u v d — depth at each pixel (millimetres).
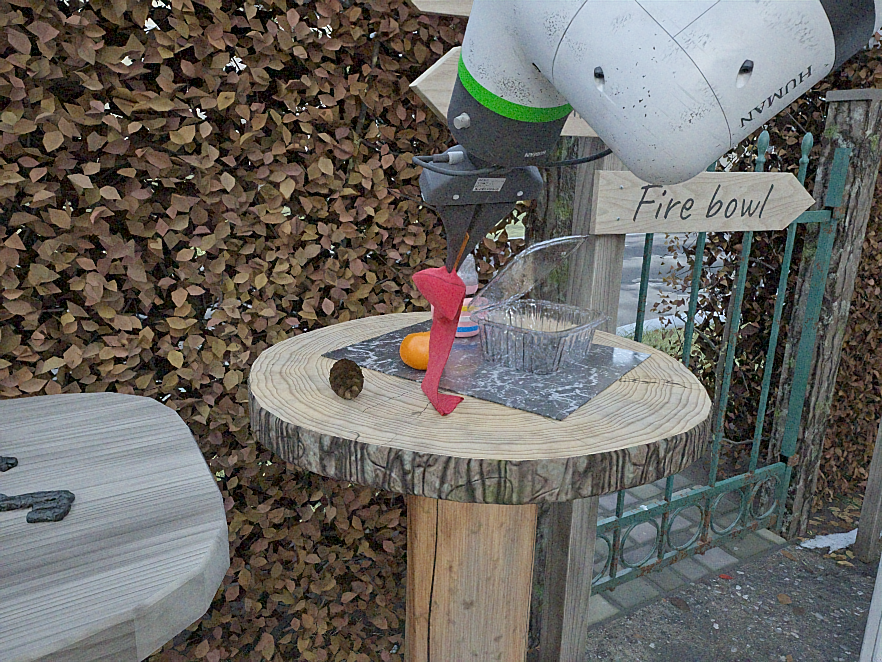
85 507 631
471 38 506
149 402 882
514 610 979
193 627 1381
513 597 969
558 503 1521
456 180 612
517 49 476
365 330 1103
